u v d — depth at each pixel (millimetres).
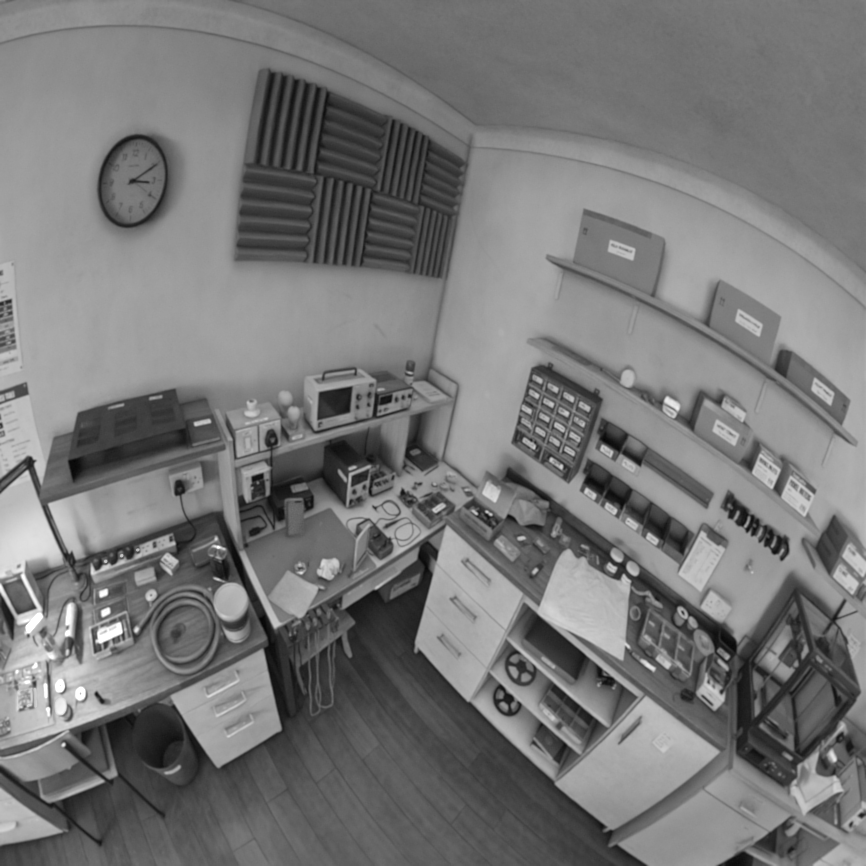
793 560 772
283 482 1512
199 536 1193
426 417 2164
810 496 634
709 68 385
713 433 927
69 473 611
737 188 744
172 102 637
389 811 1109
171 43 529
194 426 962
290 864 801
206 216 900
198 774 948
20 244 407
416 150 1380
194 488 1182
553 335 1536
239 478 1117
